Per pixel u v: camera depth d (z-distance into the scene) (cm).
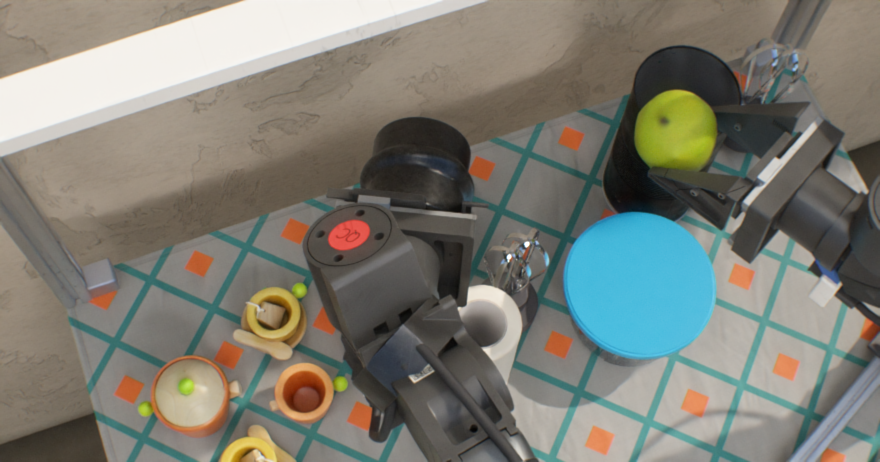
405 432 114.9
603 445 114.6
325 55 119.7
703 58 110.0
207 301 120.0
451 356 71.5
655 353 110.0
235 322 119.1
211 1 104.7
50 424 187.3
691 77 113.5
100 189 127.1
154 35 59.4
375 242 71.3
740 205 84.6
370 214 73.3
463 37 126.4
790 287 121.3
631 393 116.7
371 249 70.9
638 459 114.1
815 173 83.7
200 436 112.6
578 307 111.7
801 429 115.4
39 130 57.5
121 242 140.0
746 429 115.4
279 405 111.7
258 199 143.1
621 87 151.7
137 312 119.4
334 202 124.5
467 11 121.9
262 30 59.6
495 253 122.4
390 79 128.8
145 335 118.5
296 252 122.2
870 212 74.7
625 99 129.8
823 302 89.8
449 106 139.4
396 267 71.0
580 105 152.2
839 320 119.9
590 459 114.1
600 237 114.5
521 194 125.1
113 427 114.7
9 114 57.6
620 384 117.1
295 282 120.9
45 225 104.4
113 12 100.9
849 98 185.8
